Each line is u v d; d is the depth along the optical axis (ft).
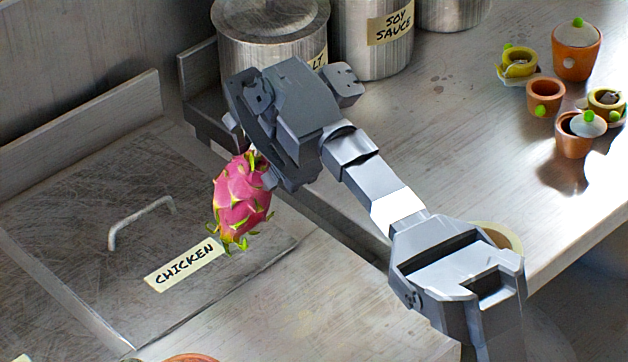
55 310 5.137
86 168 5.809
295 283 5.243
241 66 5.769
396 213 4.009
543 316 7.680
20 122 5.674
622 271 7.888
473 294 3.653
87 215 5.566
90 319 5.125
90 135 5.856
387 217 3.996
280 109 4.392
